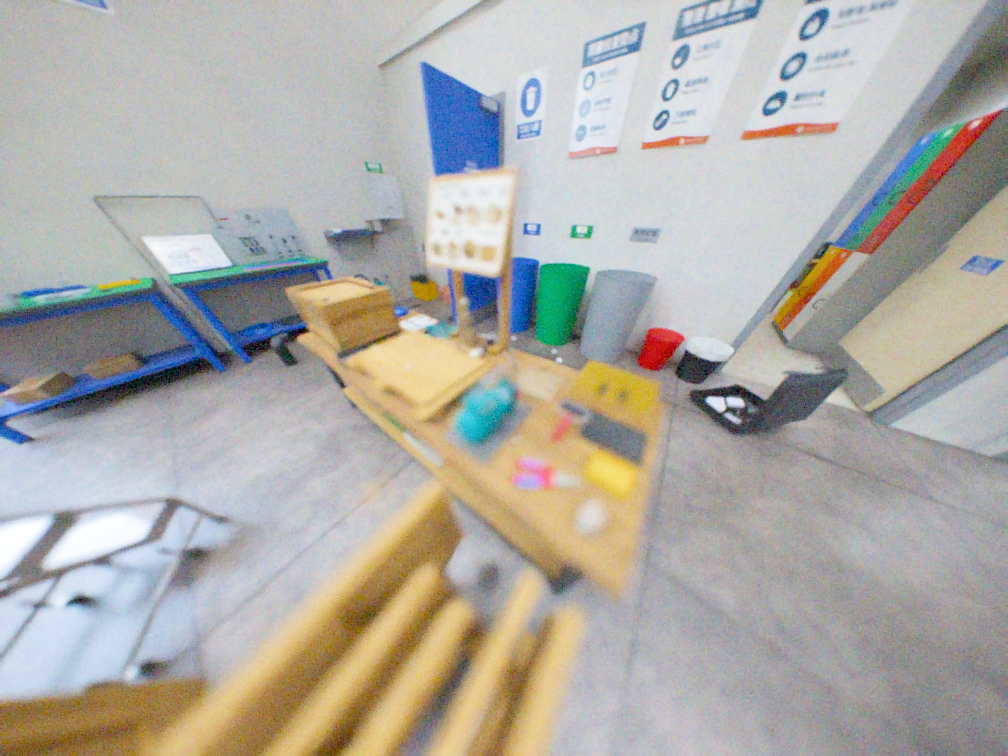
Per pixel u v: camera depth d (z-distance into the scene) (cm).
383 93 257.1
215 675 68.5
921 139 182.3
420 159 275.1
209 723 24.1
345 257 293.2
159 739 50.5
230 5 162.7
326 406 169.2
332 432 149.1
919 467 127.9
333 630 35.4
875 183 272.1
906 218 168.4
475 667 71.5
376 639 34.6
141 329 189.6
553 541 48.6
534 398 86.1
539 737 27.9
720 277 170.0
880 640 74.5
